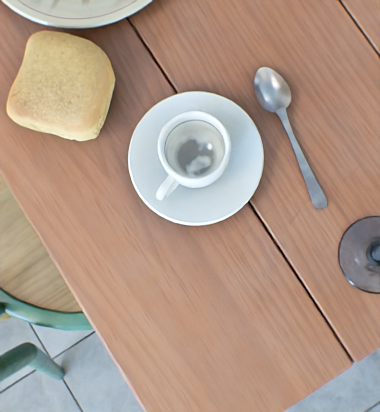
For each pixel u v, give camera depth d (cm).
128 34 71.5
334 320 66.6
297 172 68.8
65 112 64.9
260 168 67.1
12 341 143.1
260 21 71.2
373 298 66.8
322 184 68.6
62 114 65.0
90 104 65.1
